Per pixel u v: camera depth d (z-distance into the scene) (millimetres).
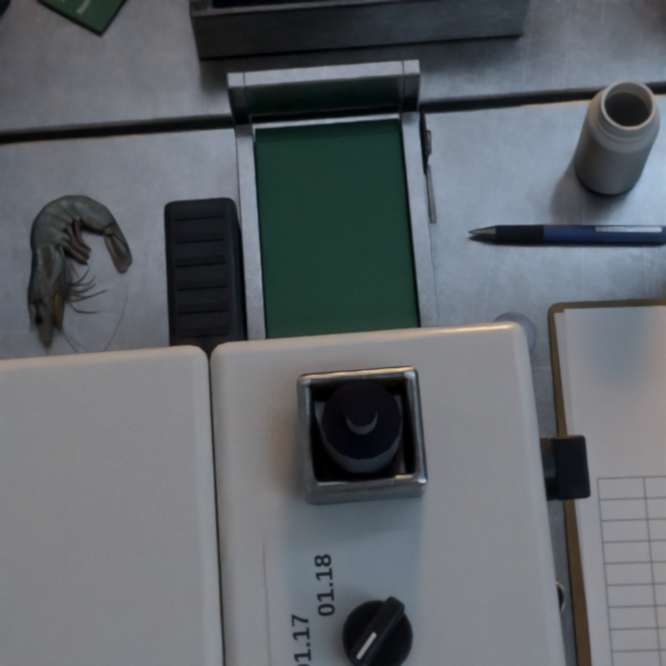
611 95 1004
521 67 1092
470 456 651
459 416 656
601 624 968
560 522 992
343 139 993
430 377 662
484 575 635
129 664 625
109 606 633
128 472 650
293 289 962
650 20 1102
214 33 1063
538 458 653
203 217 963
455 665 624
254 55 1096
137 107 1085
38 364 665
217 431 658
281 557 638
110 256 1050
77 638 629
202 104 1085
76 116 1083
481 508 644
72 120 1082
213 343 939
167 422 656
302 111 1084
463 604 631
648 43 1097
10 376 663
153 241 1054
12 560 639
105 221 1050
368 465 626
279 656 625
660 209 1058
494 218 1057
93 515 644
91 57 1097
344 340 668
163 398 660
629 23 1102
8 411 658
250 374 663
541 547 639
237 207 1061
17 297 1042
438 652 625
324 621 630
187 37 1101
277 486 647
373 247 970
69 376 663
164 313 1038
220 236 959
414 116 993
